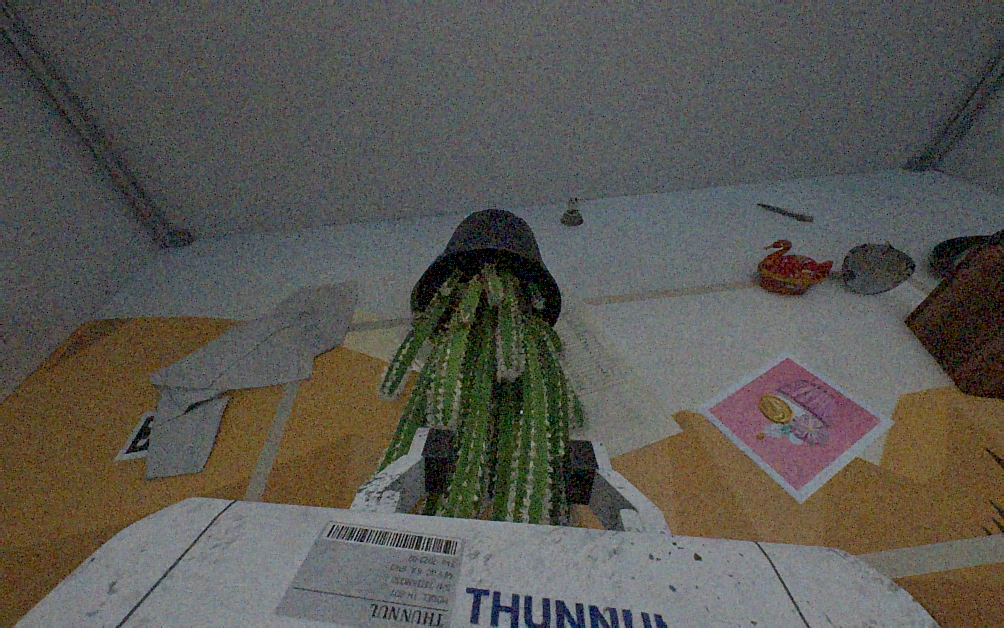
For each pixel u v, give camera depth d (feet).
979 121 2.659
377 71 2.193
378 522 0.328
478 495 0.573
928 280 1.996
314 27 2.029
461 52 2.173
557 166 2.690
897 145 2.859
